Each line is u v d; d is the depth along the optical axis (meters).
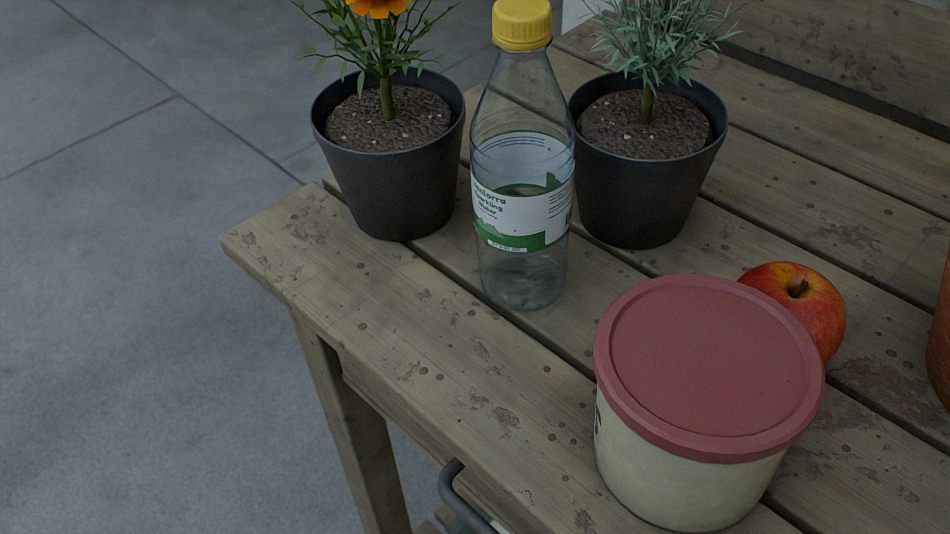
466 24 2.529
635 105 0.539
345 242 0.577
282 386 1.518
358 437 0.767
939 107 0.647
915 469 0.432
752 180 0.612
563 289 0.535
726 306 0.393
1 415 1.491
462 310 0.525
